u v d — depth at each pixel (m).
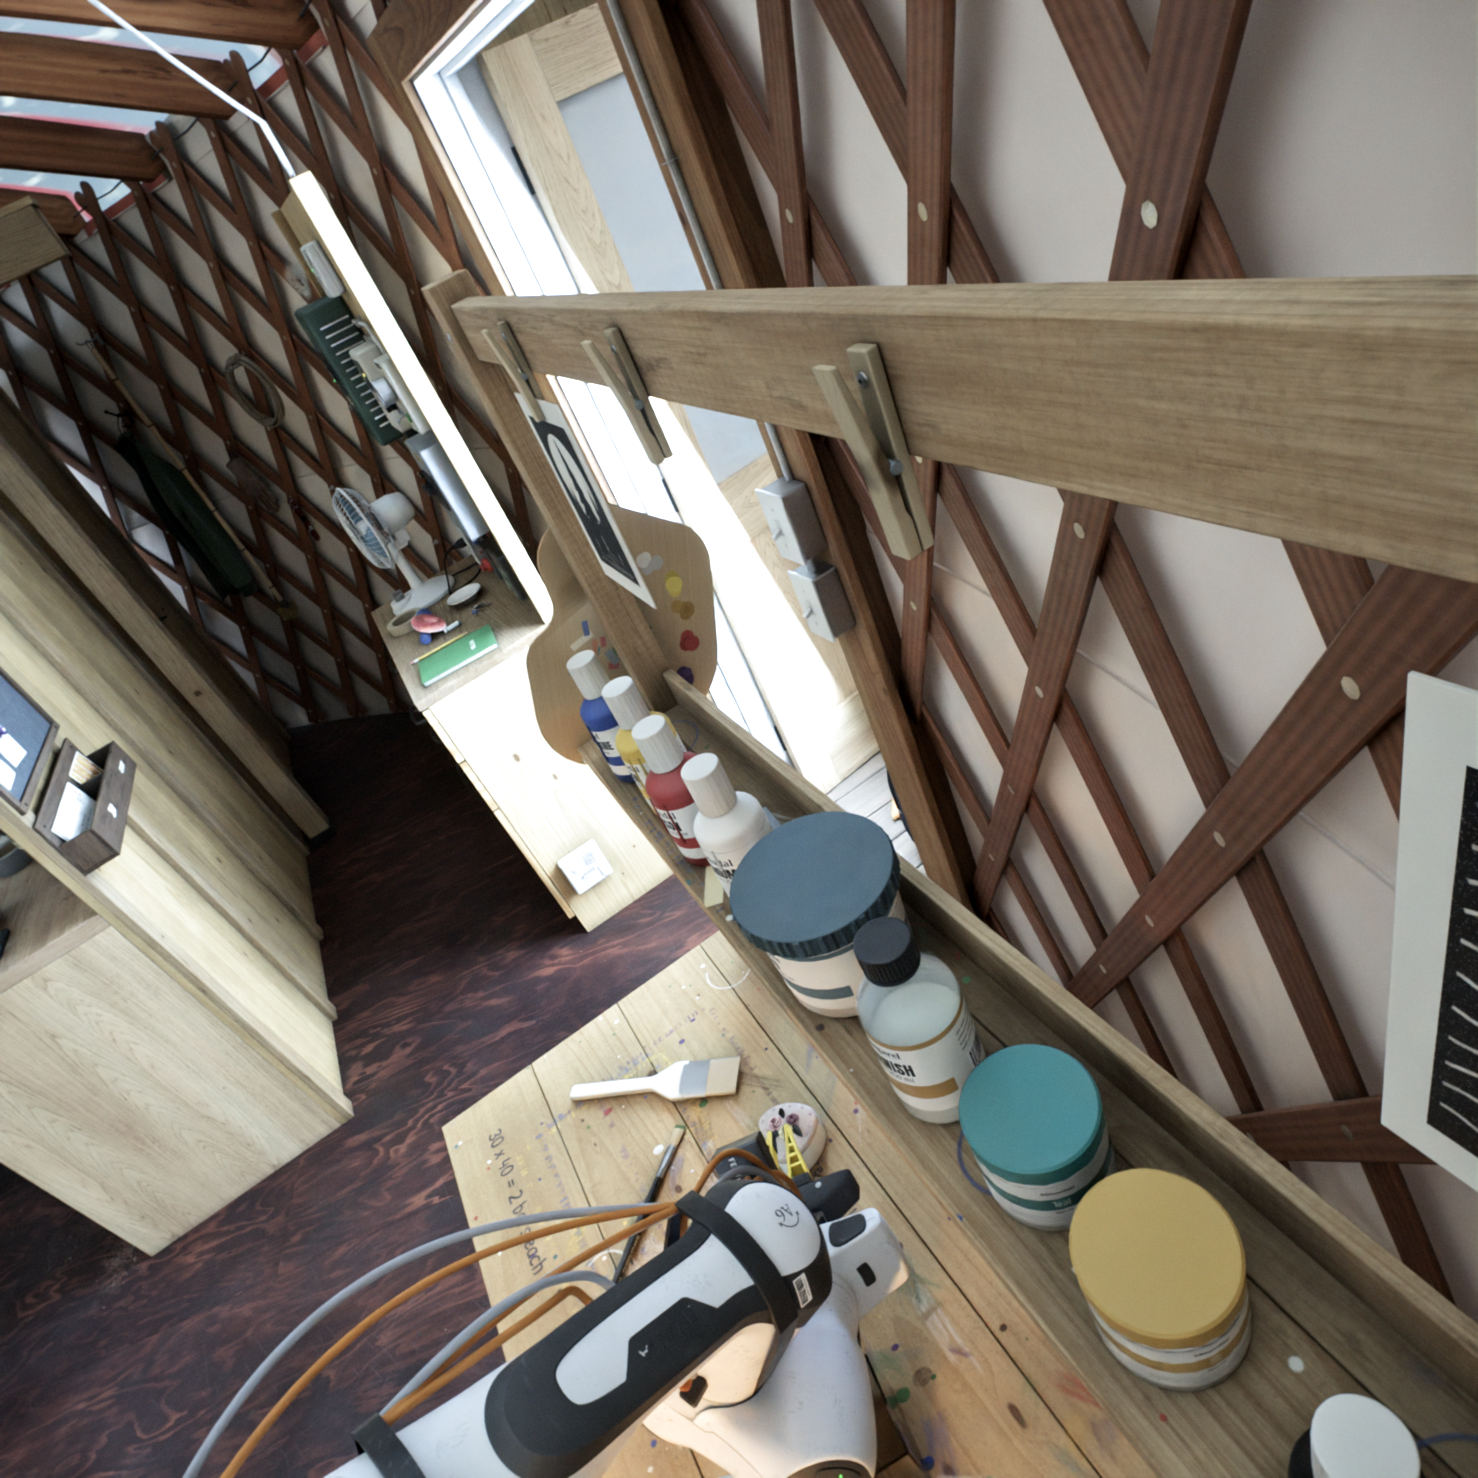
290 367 3.162
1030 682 1.090
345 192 2.435
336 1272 2.199
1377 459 0.177
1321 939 0.814
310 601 4.222
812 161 1.010
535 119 1.846
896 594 1.473
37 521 2.981
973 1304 0.834
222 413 3.544
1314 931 0.819
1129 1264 0.422
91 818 2.153
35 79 2.143
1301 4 0.433
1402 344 0.162
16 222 2.692
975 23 0.670
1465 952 0.218
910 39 0.683
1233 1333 0.410
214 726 3.459
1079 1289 0.484
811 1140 0.980
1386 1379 0.412
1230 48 0.434
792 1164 0.843
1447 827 0.203
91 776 2.308
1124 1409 0.438
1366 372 0.170
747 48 1.006
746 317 0.364
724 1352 0.580
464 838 3.459
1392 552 0.186
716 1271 0.560
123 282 3.284
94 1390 2.190
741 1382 0.591
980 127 0.725
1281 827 0.725
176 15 1.881
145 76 2.289
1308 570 0.565
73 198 3.165
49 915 2.148
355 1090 2.648
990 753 1.469
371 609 4.010
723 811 0.725
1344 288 0.178
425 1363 1.944
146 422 3.665
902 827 2.655
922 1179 0.561
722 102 1.121
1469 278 0.162
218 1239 2.409
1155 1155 0.520
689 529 1.083
